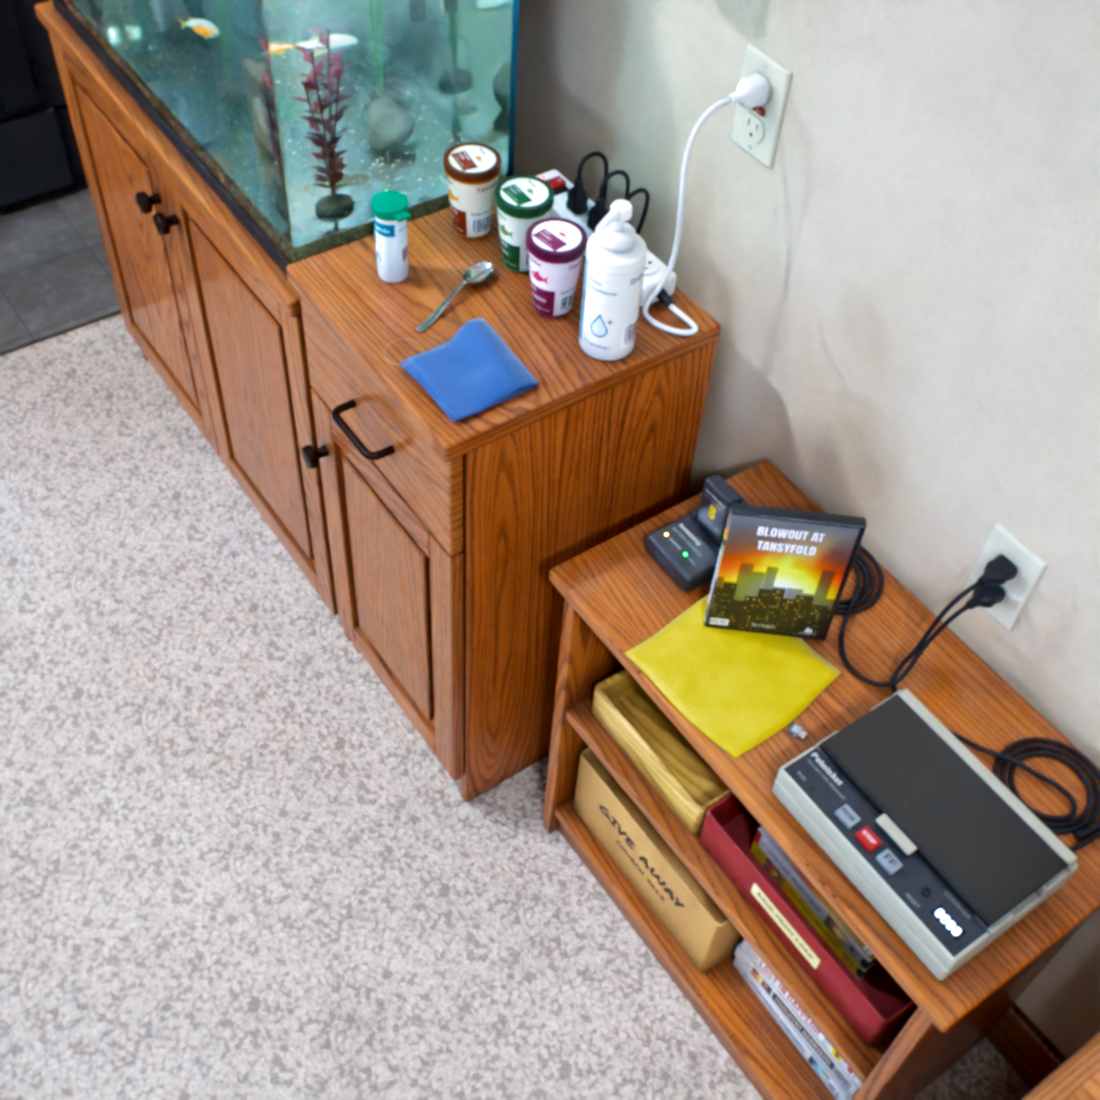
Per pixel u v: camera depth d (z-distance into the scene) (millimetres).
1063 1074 1008
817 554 1315
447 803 1941
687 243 1586
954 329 1277
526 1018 1741
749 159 1425
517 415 1370
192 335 2050
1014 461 1284
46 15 1950
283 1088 1666
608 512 1619
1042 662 1372
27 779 1928
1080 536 1253
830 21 1243
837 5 1227
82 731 1986
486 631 1637
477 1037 1721
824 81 1282
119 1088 1654
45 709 2007
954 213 1215
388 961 1781
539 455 1446
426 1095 1670
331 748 1991
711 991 1702
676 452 1619
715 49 1396
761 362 1562
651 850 1677
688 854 1541
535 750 1961
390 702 2050
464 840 1904
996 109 1127
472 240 1556
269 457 1978
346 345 1447
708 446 1738
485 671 1705
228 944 1783
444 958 1788
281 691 2052
